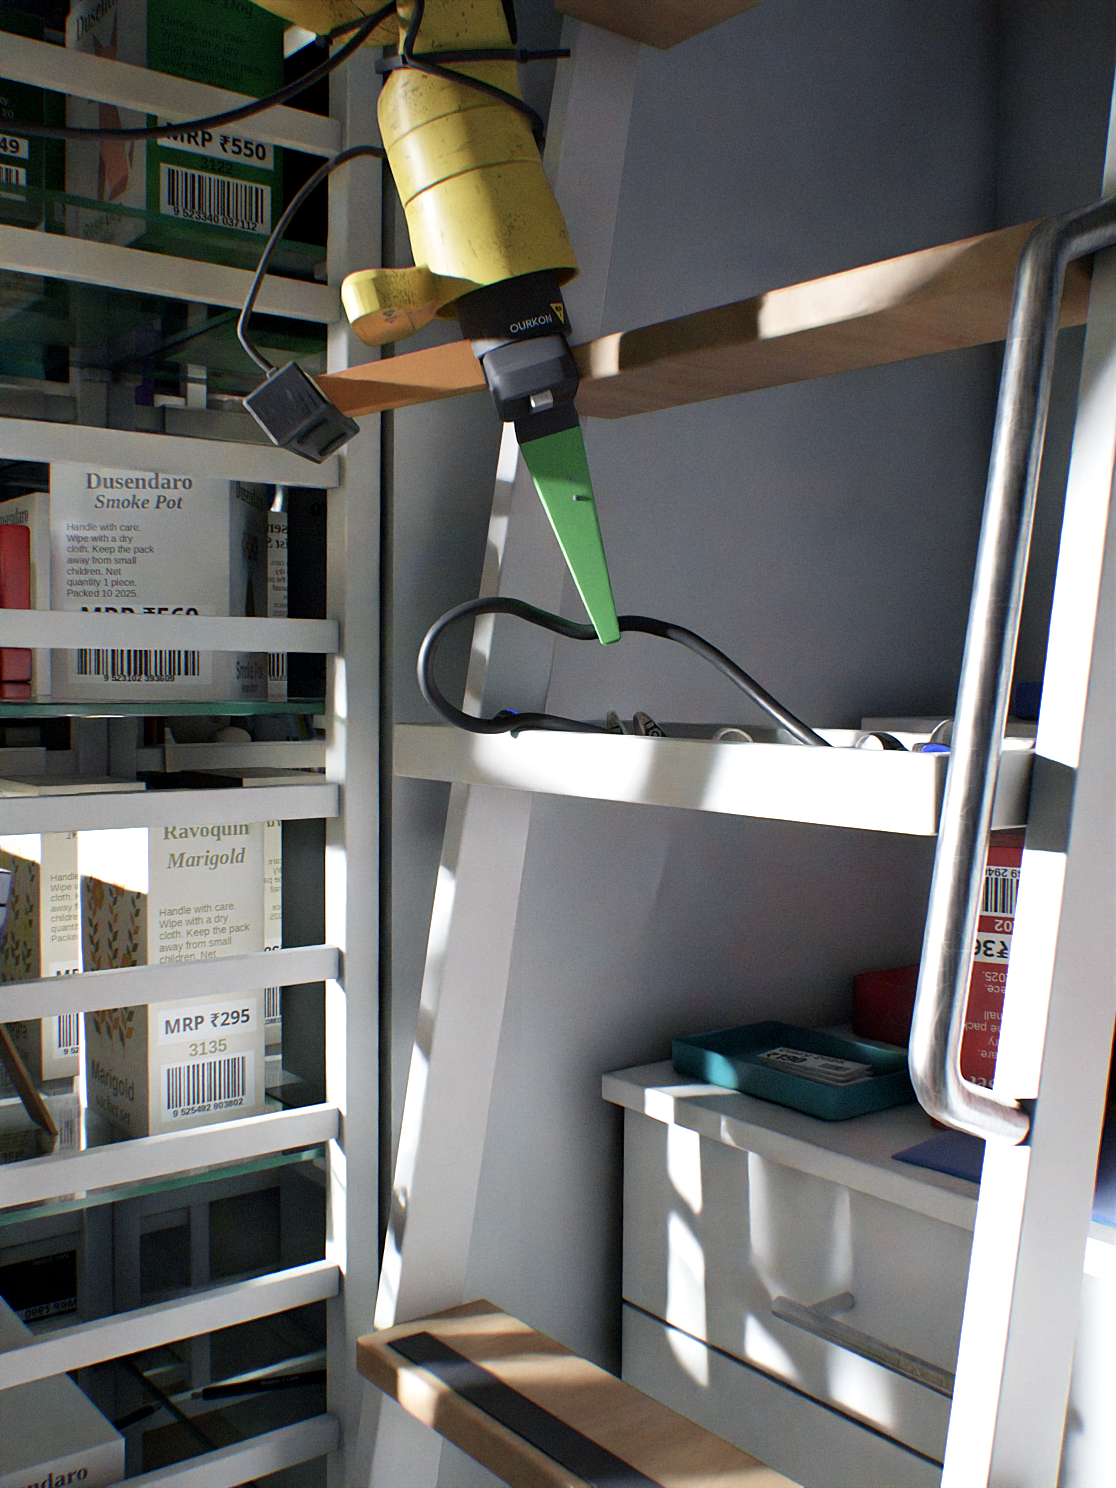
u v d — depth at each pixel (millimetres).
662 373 776
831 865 1156
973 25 1223
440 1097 863
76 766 1253
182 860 918
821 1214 855
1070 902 556
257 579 970
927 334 681
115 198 912
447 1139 867
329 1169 918
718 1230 924
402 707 906
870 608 1172
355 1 683
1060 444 1210
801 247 1106
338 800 897
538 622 725
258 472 854
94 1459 848
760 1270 895
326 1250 925
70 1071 1072
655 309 1019
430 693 721
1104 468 564
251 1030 953
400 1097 917
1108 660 565
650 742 657
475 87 655
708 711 1066
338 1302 913
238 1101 949
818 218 1116
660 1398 971
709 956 1078
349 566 887
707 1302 933
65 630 788
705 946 1075
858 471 1156
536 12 945
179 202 883
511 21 681
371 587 897
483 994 879
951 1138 848
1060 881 553
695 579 1053
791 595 1115
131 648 812
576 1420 740
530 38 943
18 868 1091
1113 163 580
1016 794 566
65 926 1065
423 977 924
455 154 667
